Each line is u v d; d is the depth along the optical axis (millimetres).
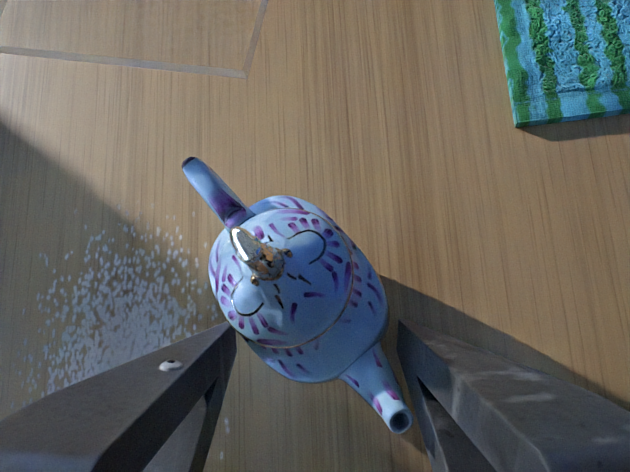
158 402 90
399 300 176
